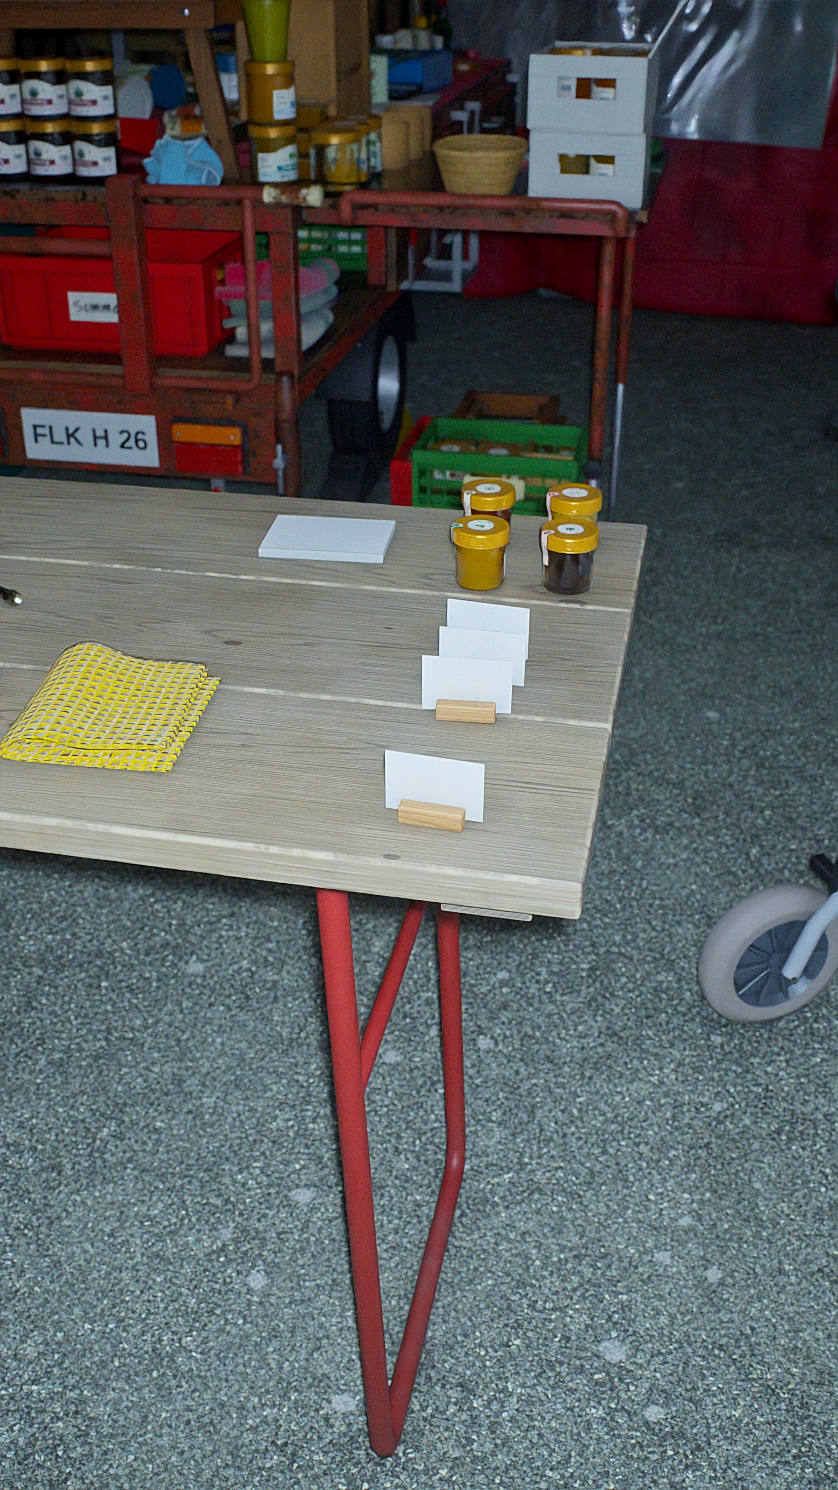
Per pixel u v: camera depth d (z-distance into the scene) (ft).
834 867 5.485
